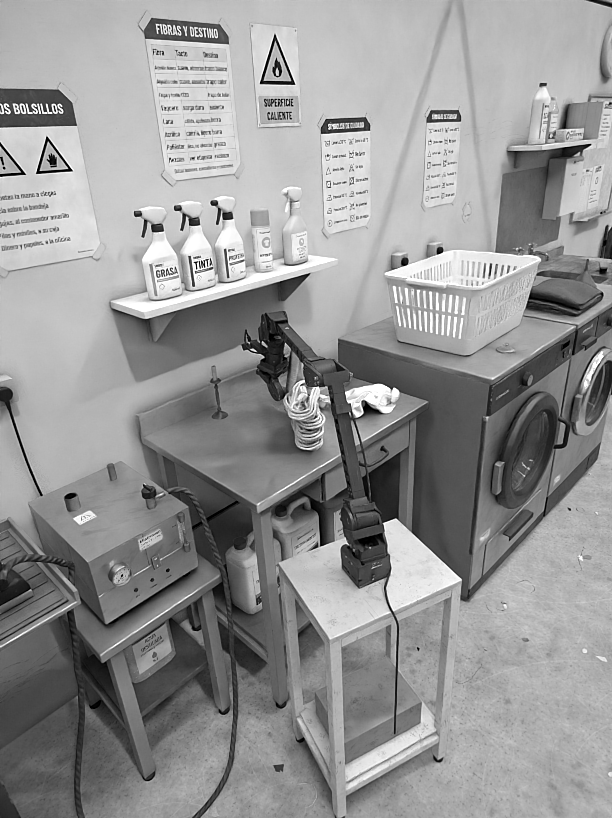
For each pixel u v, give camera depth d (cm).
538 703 190.8
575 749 176.3
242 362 214.7
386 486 241.3
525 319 240.0
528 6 286.9
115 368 177.0
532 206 352.3
